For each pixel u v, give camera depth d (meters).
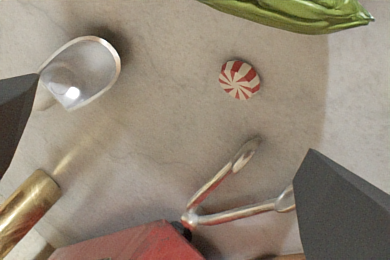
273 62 0.285
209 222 0.414
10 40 0.479
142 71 0.371
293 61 0.275
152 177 0.462
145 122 0.411
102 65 0.389
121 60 0.380
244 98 0.302
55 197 0.635
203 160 0.391
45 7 0.404
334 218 0.097
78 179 0.584
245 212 0.369
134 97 0.399
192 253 0.451
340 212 0.096
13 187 0.787
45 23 0.418
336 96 0.271
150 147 0.431
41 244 0.880
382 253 0.082
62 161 0.582
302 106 0.291
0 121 0.084
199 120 0.363
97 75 0.401
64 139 0.538
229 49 0.301
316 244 0.100
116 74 0.362
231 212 0.386
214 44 0.307
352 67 0.253
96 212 0.614
